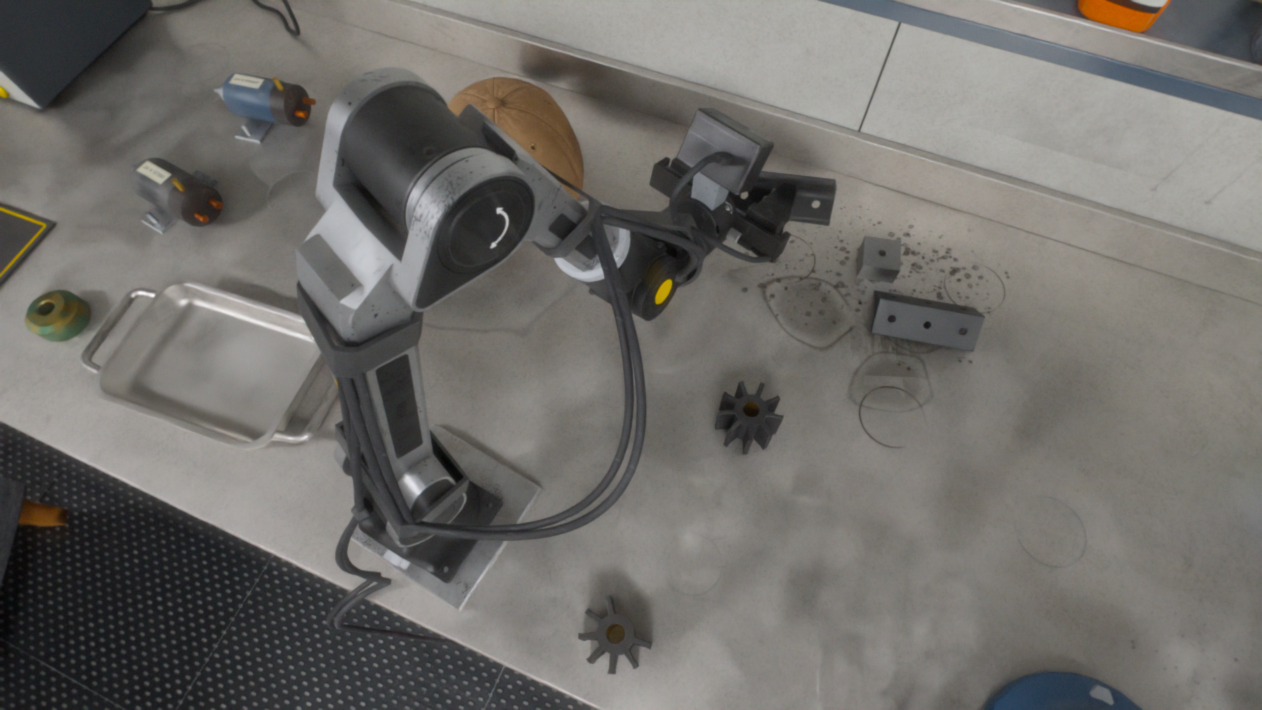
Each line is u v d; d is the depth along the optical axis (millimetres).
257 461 668
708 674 583
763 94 781
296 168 828
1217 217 682
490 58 885
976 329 701
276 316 710
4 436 1660
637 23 764
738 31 721
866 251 738
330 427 683
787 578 616
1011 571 617
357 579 619
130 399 689
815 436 674
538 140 706
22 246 777
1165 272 749
